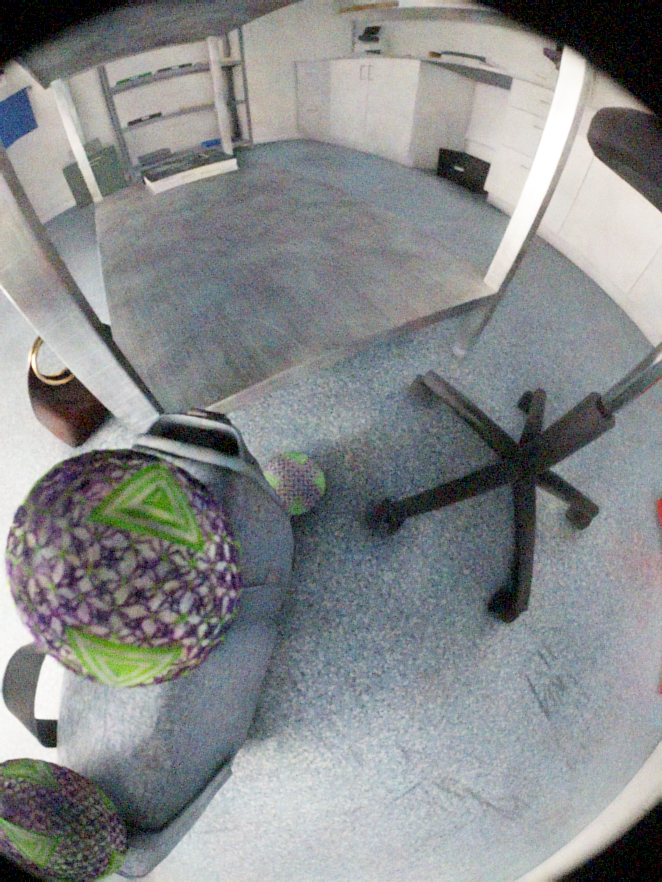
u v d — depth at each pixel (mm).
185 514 87
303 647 401
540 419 430
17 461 530
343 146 1567
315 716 355
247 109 1180
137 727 109
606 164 66
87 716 108
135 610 65
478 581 426
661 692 213
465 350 588
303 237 468
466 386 570
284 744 334
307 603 427
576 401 559
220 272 427
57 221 1279
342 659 392
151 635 67
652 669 269
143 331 380
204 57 679
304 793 290
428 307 386
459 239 839
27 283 111
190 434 205
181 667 77
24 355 671
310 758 322
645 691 247
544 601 399
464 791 260
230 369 345
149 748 104
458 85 635
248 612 193
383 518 428
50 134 717
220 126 704
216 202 575
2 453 540
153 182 625
